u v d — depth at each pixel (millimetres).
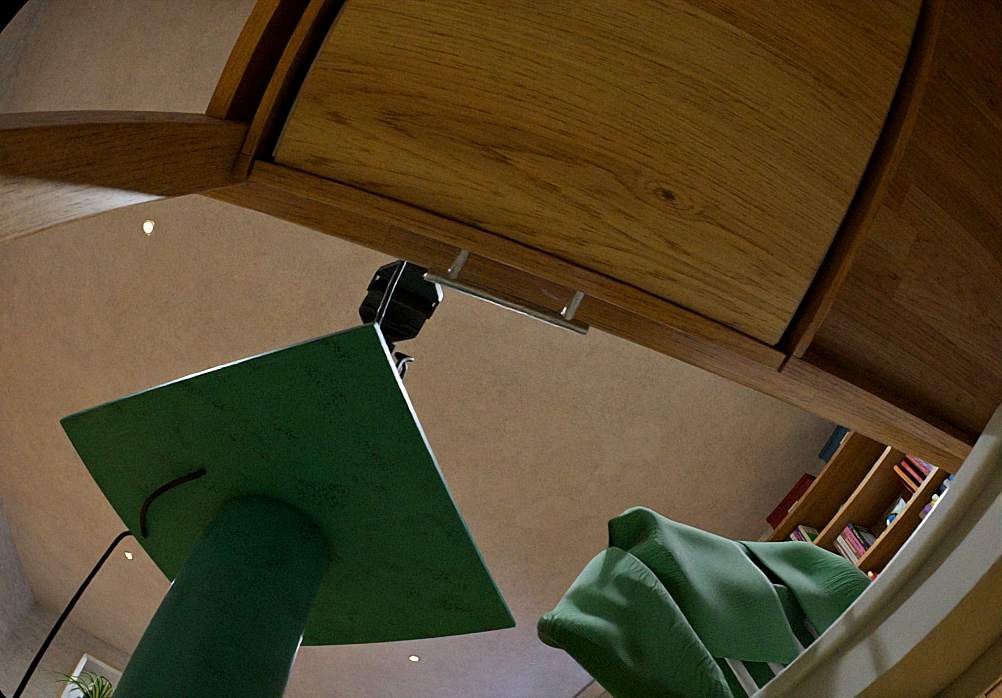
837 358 532
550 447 2413
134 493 530
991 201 452
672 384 2302
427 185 376
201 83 1713
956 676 419
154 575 2809
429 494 526
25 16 1274
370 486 521
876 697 395
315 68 335
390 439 500
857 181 373
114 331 2135
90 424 491
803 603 640
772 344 431
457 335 2193
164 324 2132
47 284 2014
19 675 2320
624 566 625
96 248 1966
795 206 384
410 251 480
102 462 512
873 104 344
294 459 508
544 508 2553
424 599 591
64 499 2570
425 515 537
